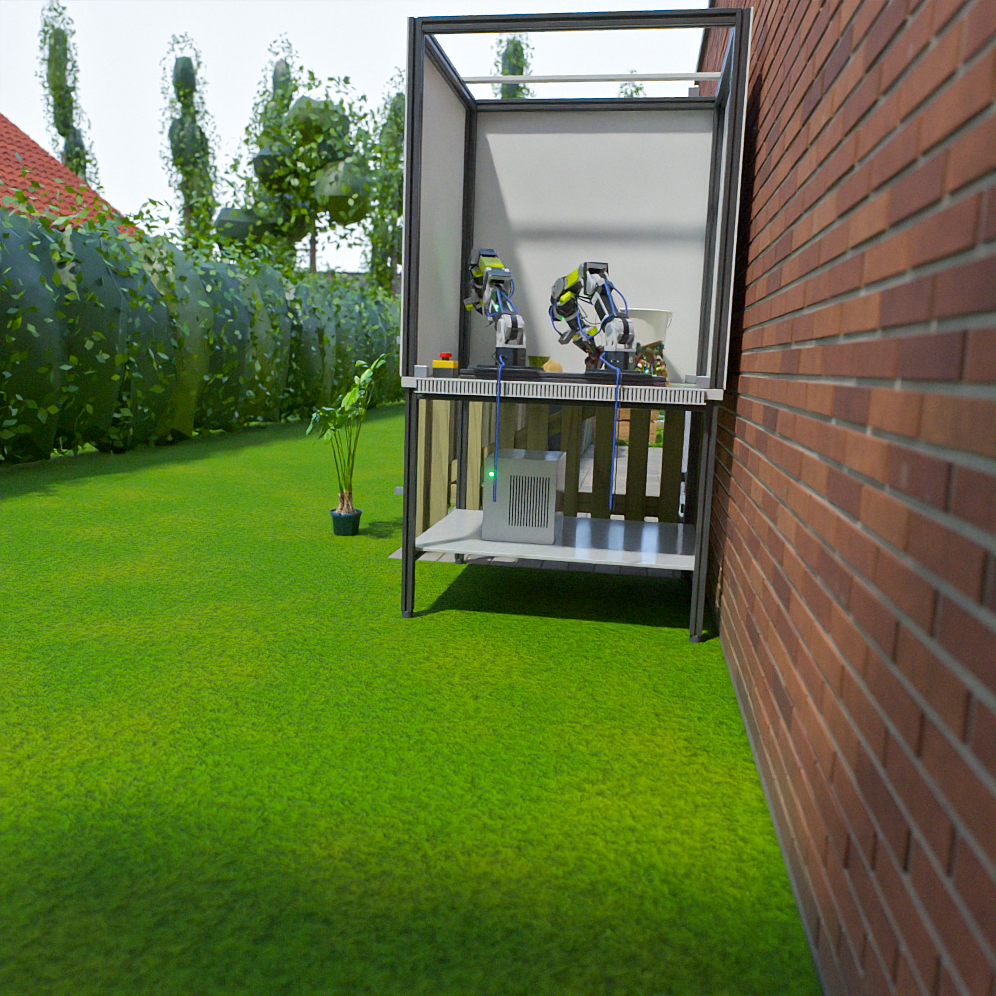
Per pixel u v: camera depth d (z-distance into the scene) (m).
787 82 2.068
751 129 2.812
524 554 2.878
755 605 2.084
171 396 7.702
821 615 1.378
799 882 1.419
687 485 3.531
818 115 1.649
